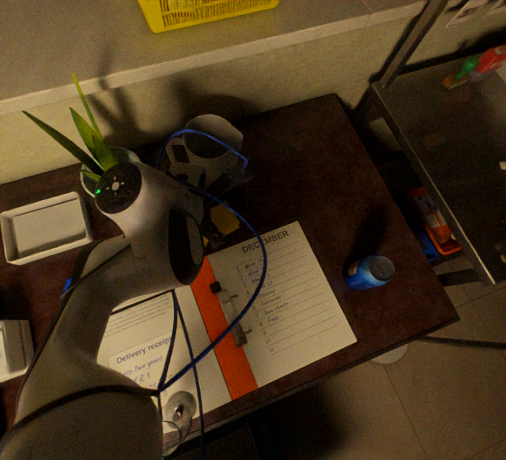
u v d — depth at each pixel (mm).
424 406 1278
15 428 182
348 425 1240
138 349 591
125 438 182
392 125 727
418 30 597
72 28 512
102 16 524
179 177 464
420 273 675
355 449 1215
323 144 765
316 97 815
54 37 504
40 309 606
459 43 819
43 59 489
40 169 688
